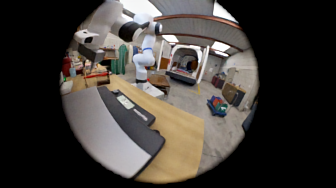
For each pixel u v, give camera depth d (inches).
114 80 14.85
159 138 3.69
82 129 1.97
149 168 2.29
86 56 5.61
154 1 45.74
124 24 6.43
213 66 244.44
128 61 79.05
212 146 24.05
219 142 25.29
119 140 2.69
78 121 2.21
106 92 7.17
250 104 67.04
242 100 60.75
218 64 228.60
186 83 153.79
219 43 109.80
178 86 122.93
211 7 30.15
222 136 29.35
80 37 2.78
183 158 3.14
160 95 27.54
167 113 8.29
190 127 6.39
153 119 5.73
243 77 69.09
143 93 12.01
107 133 2.77
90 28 3.58
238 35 43.73
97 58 6.70
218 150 19.75
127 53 78.62
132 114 5.37
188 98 84.54
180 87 119.72
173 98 78.77
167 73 136.67
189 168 2.20
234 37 56.21
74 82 8.48
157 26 16.36
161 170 2.21
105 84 11.95
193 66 173.43
